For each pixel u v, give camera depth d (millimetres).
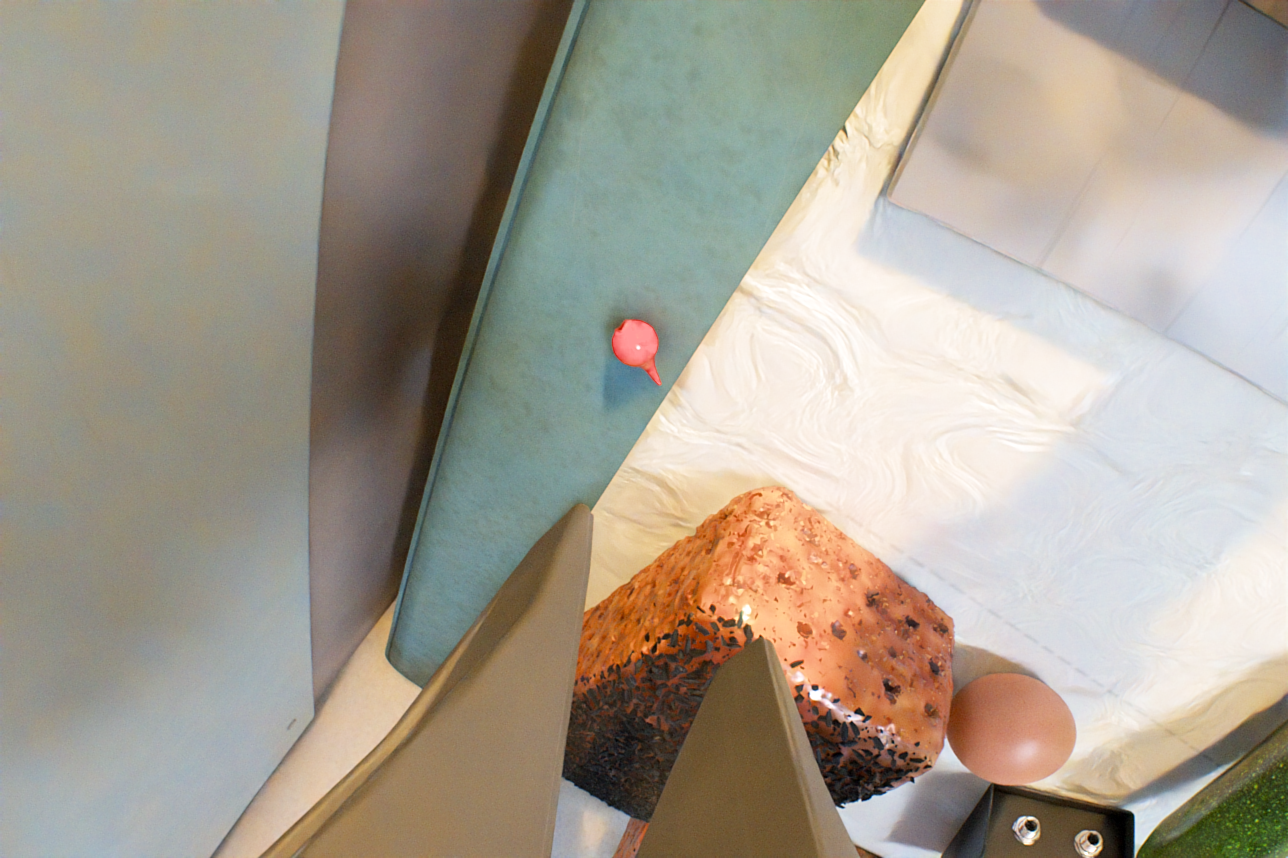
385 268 253
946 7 143
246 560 252
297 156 149
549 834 59
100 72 88
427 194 248
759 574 222
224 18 105
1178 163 134
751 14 161
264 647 328
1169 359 171
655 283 223
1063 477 207
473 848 52
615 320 239
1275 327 145
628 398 260
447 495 354
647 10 170
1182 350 168
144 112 102
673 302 225
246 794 459
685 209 203
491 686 67
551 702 71
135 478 158
